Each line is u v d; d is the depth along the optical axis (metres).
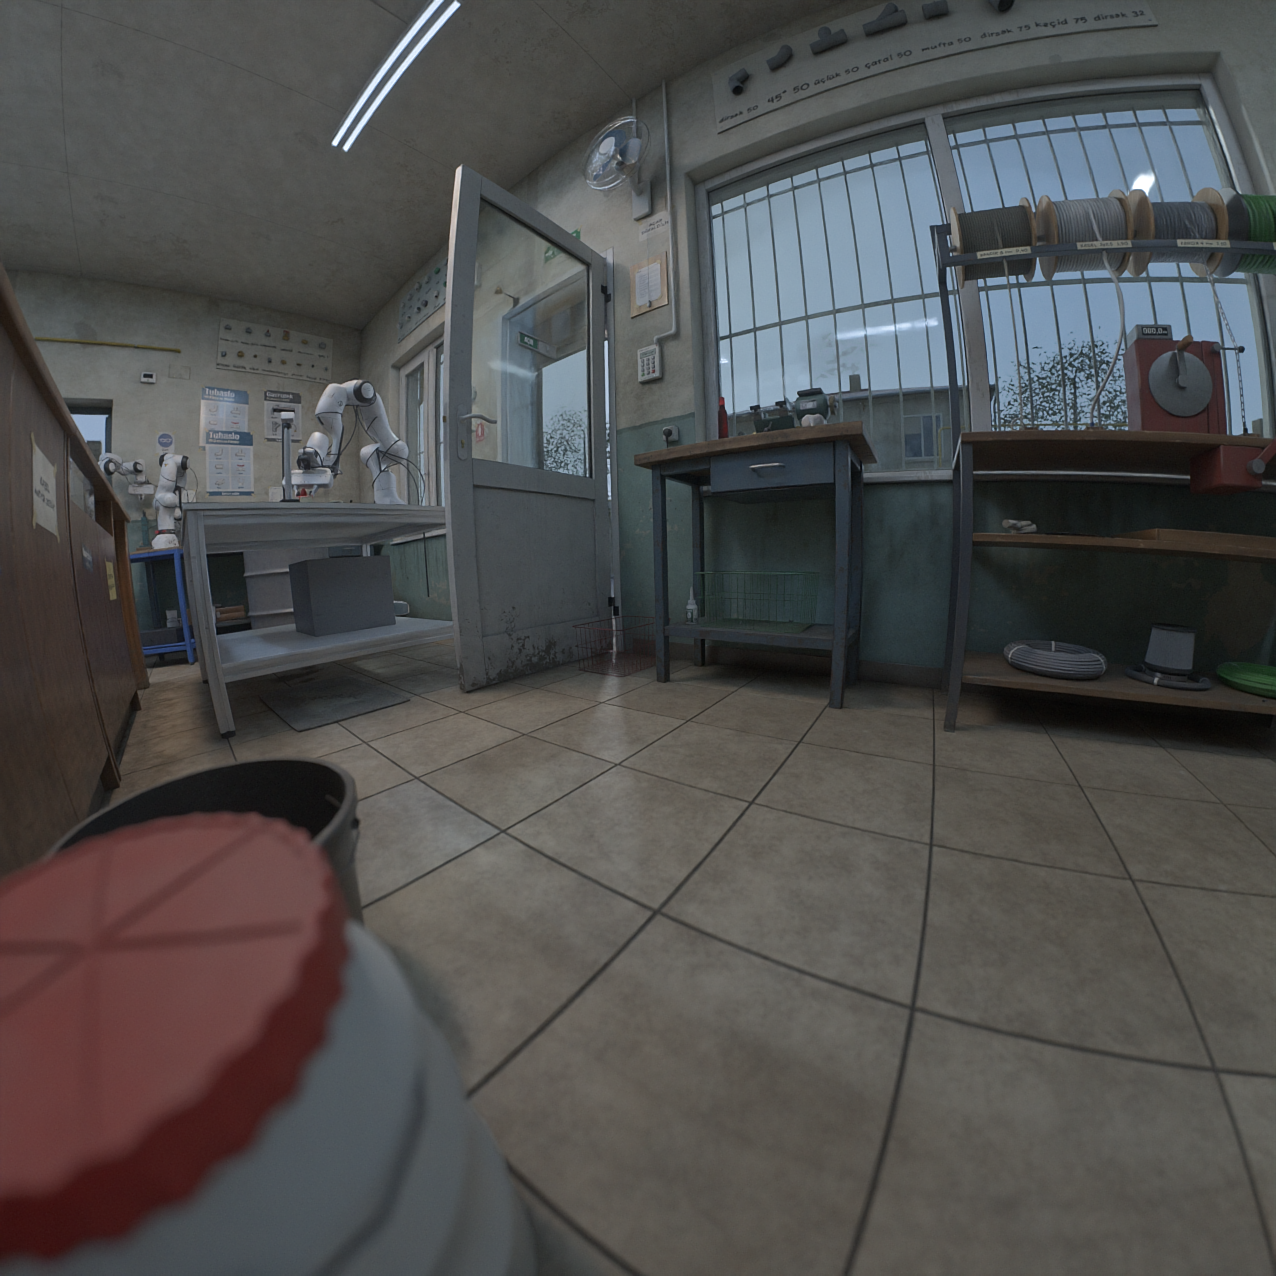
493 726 1.240
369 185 1.904
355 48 0.995
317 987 0.100
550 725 1.248
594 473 2.047
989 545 1.159
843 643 1.261
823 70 1.088
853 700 1.376
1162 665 0.824
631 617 2.201
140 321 2.027
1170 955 0.303
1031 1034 0.285
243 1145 0.054
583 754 1.050
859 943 0.454
